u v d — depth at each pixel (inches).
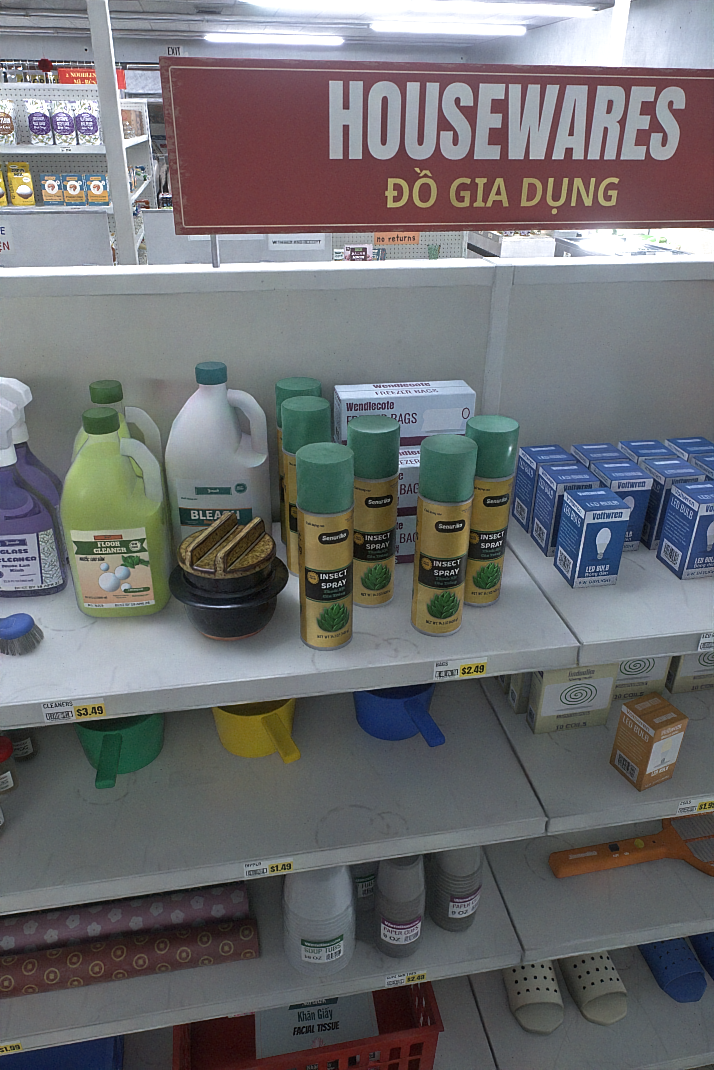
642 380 47.07
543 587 40.62
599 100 39.89
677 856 53.05
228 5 397.20
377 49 589.67
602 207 42.52
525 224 42.22
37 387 40.90
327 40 527.67
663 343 46.14
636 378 46.93
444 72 38.02
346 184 39.65
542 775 44.58
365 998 55.93
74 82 279.16
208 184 38.52
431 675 35.59
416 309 42.51
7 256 128.67
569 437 48.06
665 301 44.89
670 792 43.53
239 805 42.43
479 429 34.80
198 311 40.51
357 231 40.84
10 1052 43.15
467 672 35.77
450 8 399.61
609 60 226.90
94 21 112.86
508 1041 56.51
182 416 38.88
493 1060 55.41
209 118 37.17
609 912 49.84
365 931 48.52
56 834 40.60
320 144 38.56
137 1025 44.21
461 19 441.16
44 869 38.70
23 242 128.10
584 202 42.22
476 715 49.06
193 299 40.18
